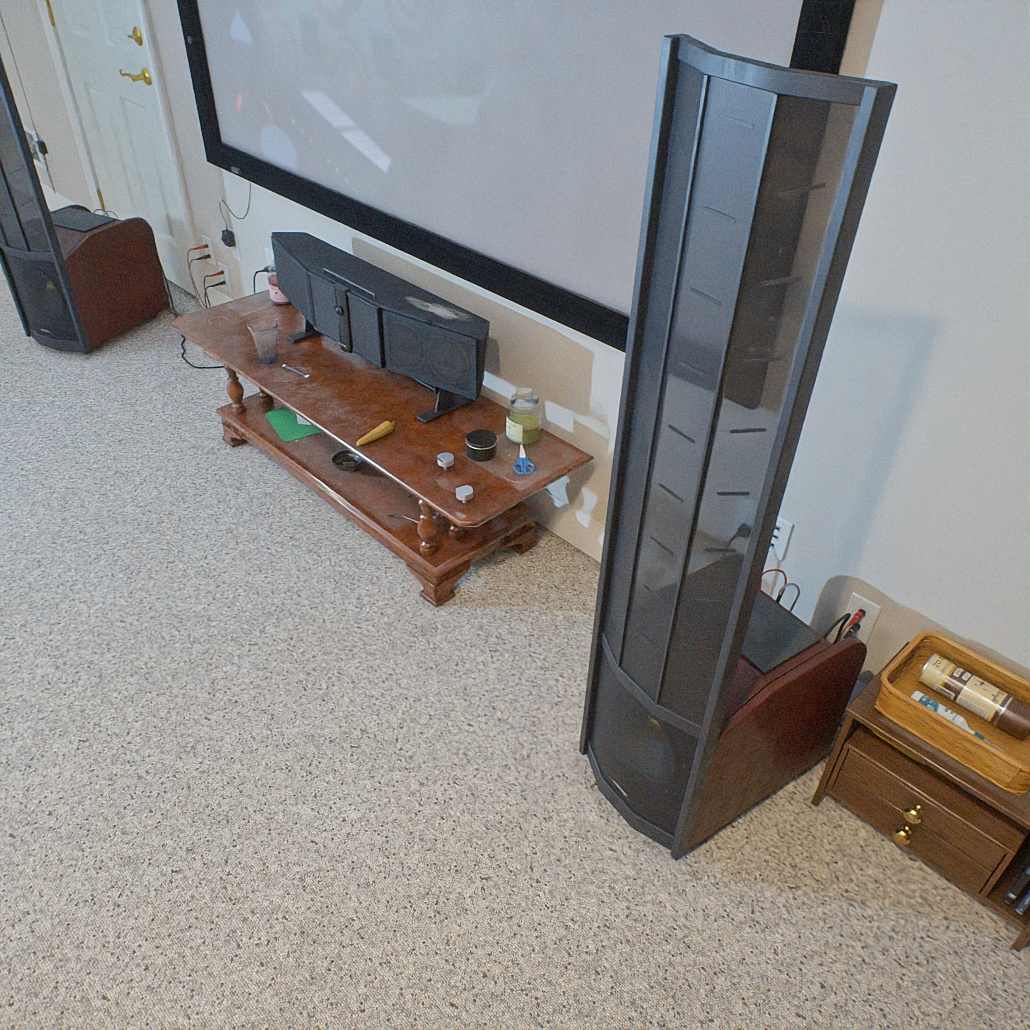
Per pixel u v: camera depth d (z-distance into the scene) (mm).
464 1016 1593
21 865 1806
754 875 1821
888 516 1838
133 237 3524
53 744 2041
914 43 1437
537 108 2045
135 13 3259
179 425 3132
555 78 1971
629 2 1761
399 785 1972
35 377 3376
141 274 3614
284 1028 1572
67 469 2904
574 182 2057
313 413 2479
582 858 1841
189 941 1690
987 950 1712
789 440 1177
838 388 1796
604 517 2512
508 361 2530
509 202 2240
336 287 2451
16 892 1761
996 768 1602
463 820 1905
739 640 1423
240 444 3039
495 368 2588
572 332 2289
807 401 1150
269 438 2834
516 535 2556
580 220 2092
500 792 1963
